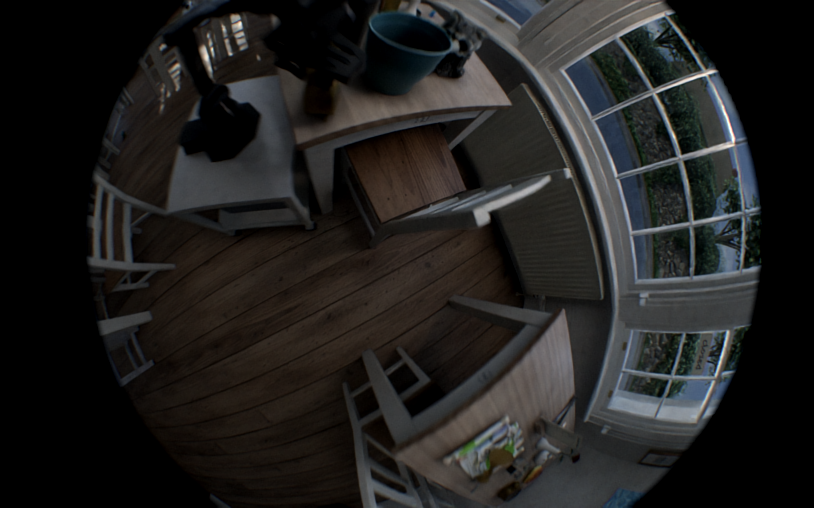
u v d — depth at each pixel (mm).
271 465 565
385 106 415
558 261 1021
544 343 545
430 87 473
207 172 352
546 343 549
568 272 982
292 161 467
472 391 497
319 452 774
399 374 1084
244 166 407
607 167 695
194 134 286
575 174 795
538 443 517
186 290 623
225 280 762
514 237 1260
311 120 347
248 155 412
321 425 838
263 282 860
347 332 1013
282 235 928
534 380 520
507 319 776
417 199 747
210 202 358
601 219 749
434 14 522
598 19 271
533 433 519
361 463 391
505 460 364
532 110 767
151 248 487
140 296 369
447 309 1252
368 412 971
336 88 276
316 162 477
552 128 777
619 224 742
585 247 838
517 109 829
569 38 455
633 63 312
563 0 305
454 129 801
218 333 691
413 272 1192
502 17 548
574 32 413
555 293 1116
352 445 877
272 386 776
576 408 813
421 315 1182
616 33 269
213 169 361
